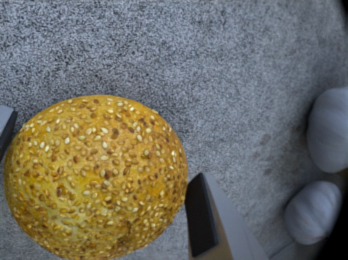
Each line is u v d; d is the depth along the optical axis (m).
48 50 0.088
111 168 0.070
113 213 0.072
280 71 0.096
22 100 0.095
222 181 0.119
